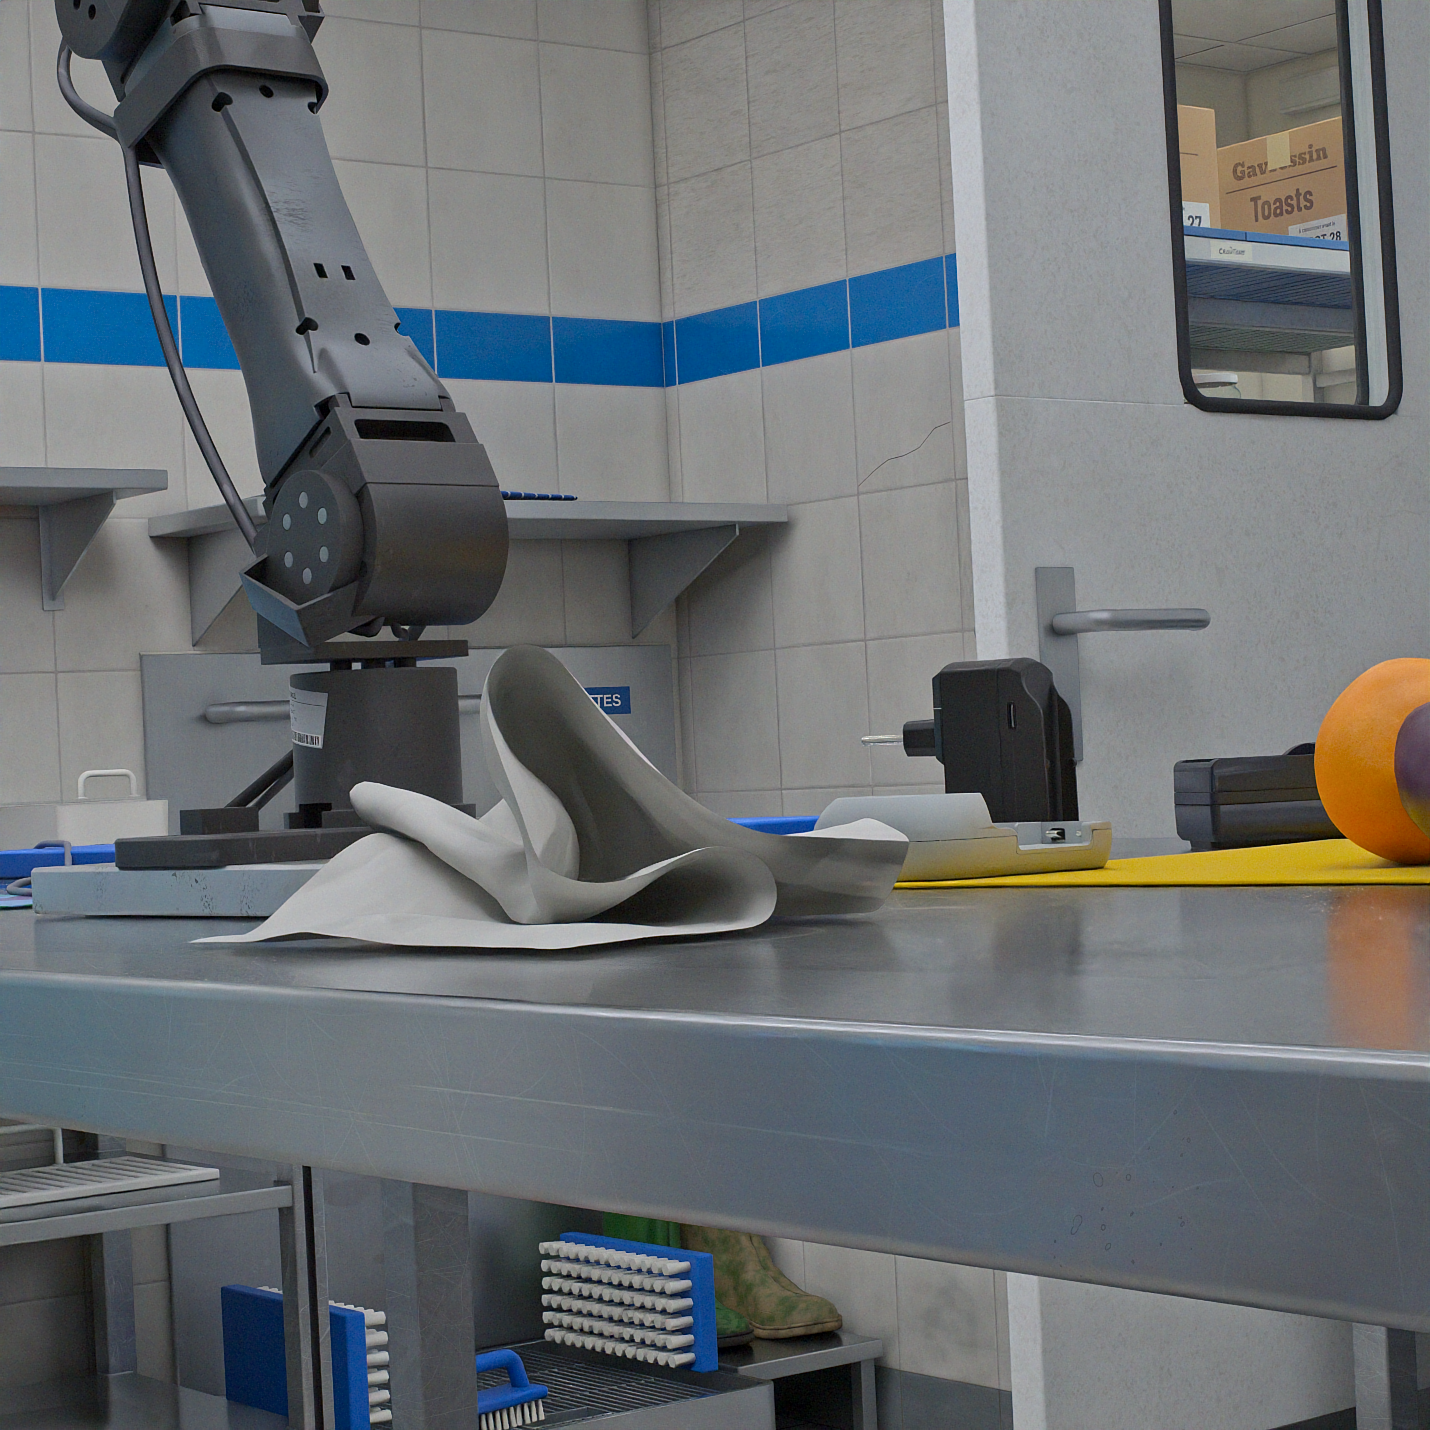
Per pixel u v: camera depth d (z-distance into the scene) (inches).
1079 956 26.06
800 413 170.80
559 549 175.69
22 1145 154.45
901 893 39.26
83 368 158.23
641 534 174.97
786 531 172.09
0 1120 153.79
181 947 34.43
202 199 45.87
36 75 157.26
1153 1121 18.54
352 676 43.36
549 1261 167.70
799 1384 173.37
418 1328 73.44
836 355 168.18
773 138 171.98
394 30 170.40
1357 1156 17.27
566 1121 23.51
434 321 171.23
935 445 161.96
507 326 174.16
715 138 176.18
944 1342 163.44
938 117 161.00
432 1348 73.55
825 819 42.60
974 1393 161.65
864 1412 165.79
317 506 42.81
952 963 25.97
